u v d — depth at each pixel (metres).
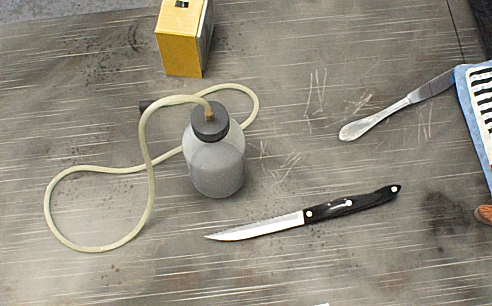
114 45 0.836
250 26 0.848
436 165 0.771
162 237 0.736
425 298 0.709
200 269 0.722
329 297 0.710
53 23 0.850
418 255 0.728
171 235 0.737
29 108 0.801
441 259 0.726
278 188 0.760
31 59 0.829
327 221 0.744
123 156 0.775
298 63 0.826
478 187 0.760
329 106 0.802
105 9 1.930
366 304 0.707
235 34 0.843
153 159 0.774
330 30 0.846
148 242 0.734
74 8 1.932
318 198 0.755
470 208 0.750
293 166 0.770
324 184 0.762
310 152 0.778
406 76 0.819
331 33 0.844
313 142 0.783
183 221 0.744
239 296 0.710
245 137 0.785
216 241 0.734
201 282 0.716
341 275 0.719
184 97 0.806
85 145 0.781
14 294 0.709
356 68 0.823
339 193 0.757
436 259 0.726
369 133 0.788
